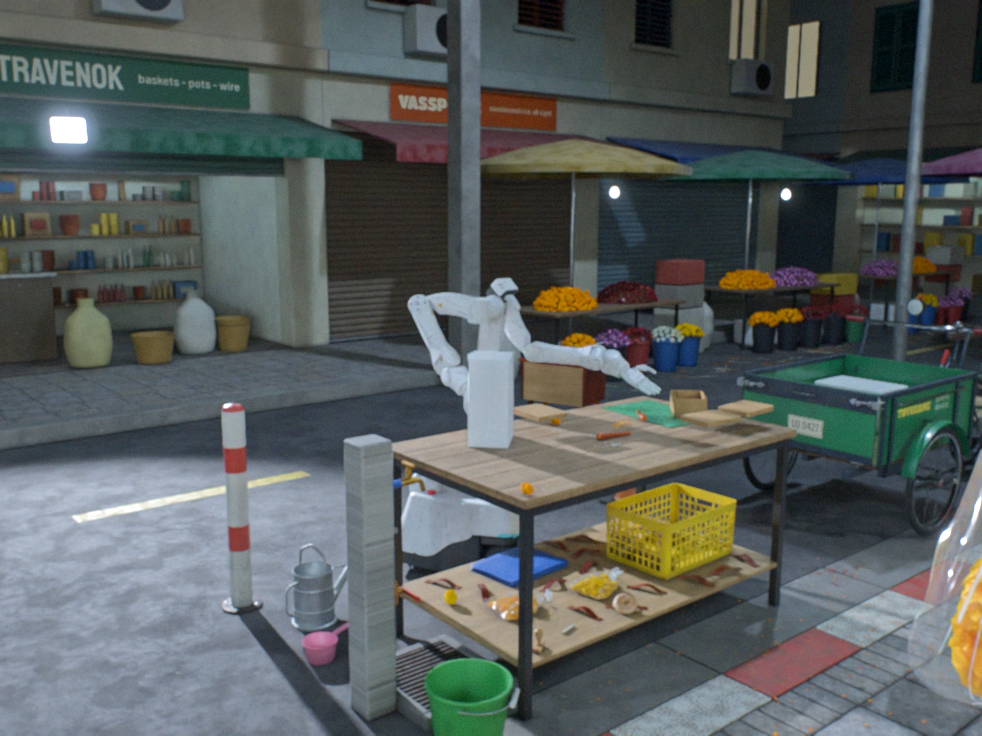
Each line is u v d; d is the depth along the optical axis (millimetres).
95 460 6124
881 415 4454
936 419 4828
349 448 2933
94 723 3028
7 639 3610
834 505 5236
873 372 5519
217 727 3007
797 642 3596
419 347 10138
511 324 4352
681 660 3453
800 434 4800
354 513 2953
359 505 2922
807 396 4736
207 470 5900
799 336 11059
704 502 5285
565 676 3335
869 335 12042
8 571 4276
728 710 3111
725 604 3938
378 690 3045
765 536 4745
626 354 9137
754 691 3233
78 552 4511
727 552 3955
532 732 2981
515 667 3399
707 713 3093
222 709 3114
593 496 3105
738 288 10861
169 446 6480
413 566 4289
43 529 4828
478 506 4087
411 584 3656
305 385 7957
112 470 5896
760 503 5269
